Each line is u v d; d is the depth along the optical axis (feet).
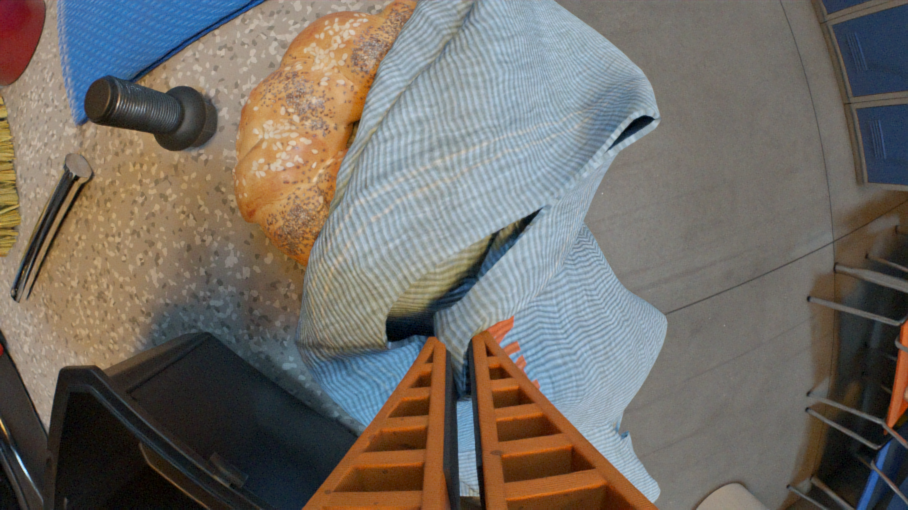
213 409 0.391
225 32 0.476
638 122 0.447
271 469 0.373
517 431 0.233
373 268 0.338
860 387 4.002
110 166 0.491
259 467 0.363
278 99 0.402
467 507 0.541
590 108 0.416
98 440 0.380
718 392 3.826
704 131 3.468
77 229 0.500
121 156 0.491
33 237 0.456
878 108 2.829
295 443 0.440
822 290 3.740
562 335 0.419
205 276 0.517
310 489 0.384
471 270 0.407
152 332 0.525
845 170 3.563
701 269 3.637
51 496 0.294
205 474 0.291
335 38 0.396
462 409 0.370
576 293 0.452
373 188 0.336
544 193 0.369
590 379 0.419
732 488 3.920
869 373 3.984
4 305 0.509
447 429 0.229
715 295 3.677
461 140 0.354
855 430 4.124
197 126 0.432
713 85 3.411
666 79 3.397
